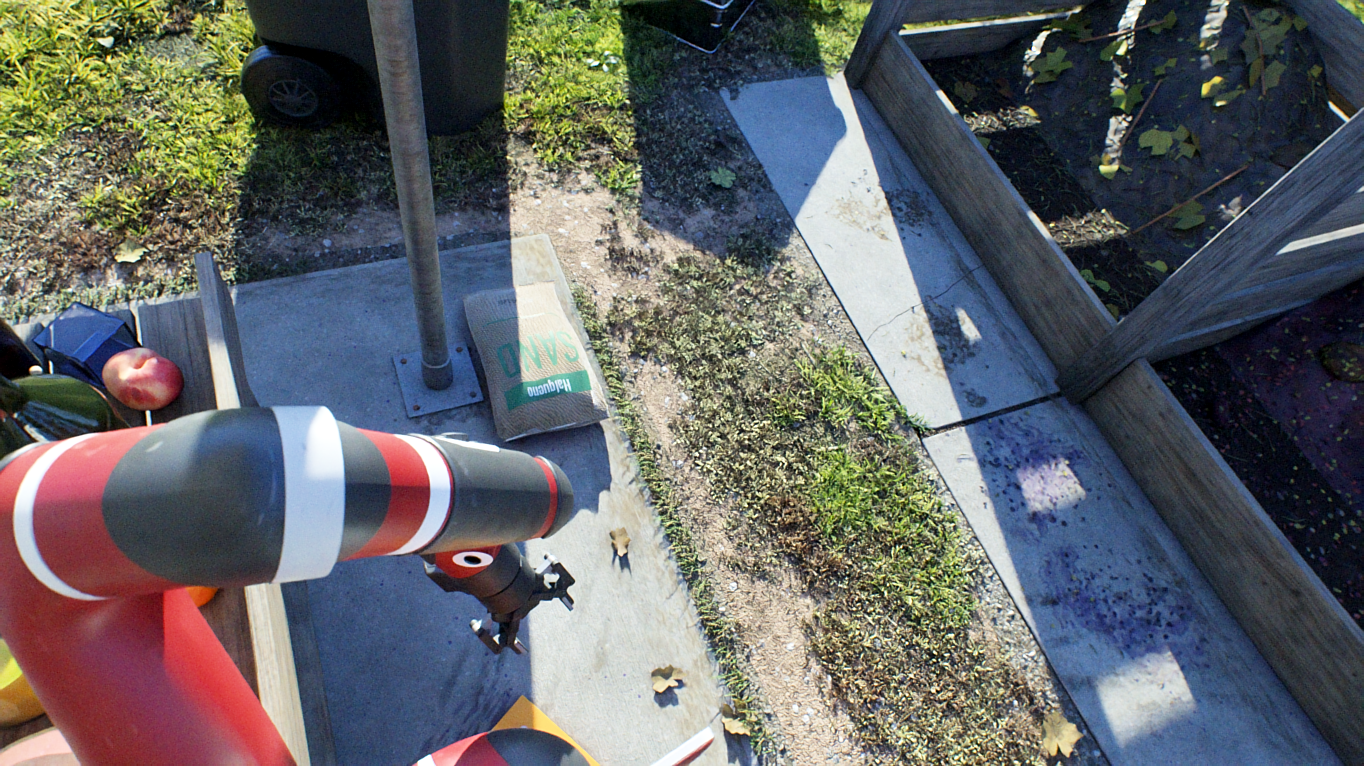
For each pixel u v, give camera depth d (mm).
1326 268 2226
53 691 519
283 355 1945
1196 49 2685
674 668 1723
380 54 1185
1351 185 1608
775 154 2634
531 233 2286
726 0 2677
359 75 2276
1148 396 2110
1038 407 2283
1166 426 2083
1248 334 2423
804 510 1967
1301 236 1872
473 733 1597
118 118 2209
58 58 2272
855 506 2011
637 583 1812
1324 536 2139
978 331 2393
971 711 1799
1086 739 1826
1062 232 2582
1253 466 2220
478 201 2294
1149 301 2010
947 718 1780
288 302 2023
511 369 1922
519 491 706
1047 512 2107
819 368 2188
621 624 1758
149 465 449
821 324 2312
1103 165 2705
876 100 2831
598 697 1673
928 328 2363
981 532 2040
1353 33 2562
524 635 1710
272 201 2168
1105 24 2901
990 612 1943
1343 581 2076
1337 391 2288
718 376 2135
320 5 1968
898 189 2654
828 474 2045
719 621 1802
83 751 538
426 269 1589
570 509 853
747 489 1977
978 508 2075
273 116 2253
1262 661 1996
